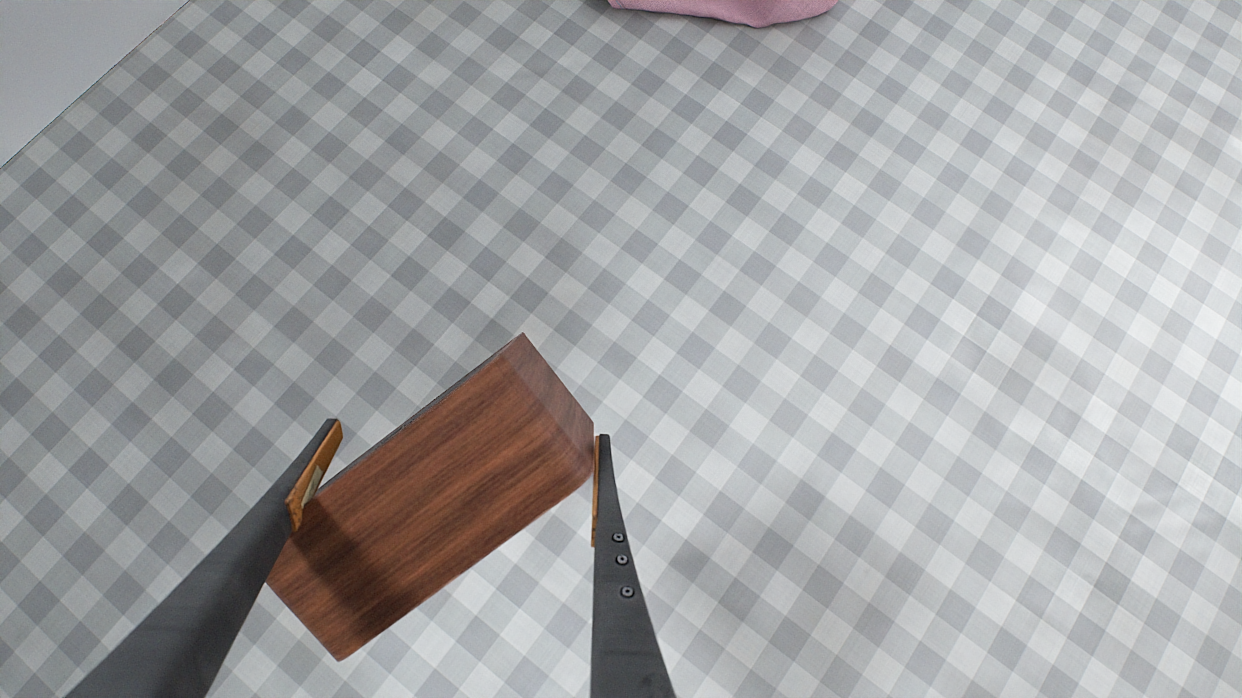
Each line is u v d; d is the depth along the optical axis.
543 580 0.417
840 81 0.522
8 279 0.461
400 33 0.524
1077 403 0.457
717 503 0.433
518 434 0.182
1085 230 0.493
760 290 0.473
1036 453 0.447
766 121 0.510
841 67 0.526
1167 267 0.487
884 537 0.429
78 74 0.491
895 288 0.476
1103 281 0.482
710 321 0.466
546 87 0.513
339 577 0.186
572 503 0.430
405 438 0.181
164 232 0.474
